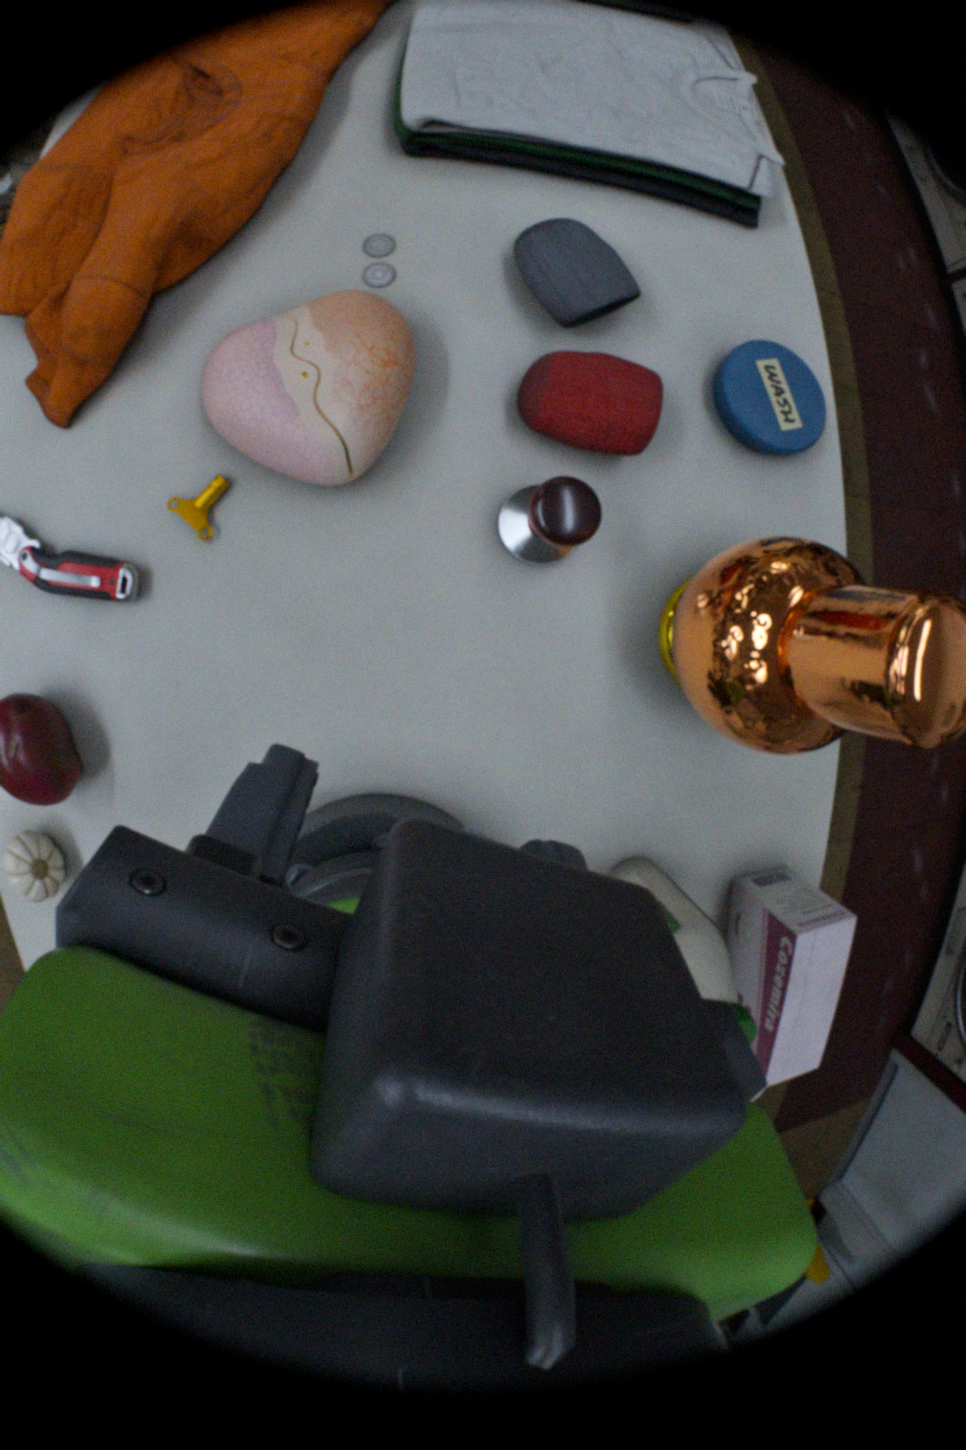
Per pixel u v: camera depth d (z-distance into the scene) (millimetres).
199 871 72
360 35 334
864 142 1221
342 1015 51
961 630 228
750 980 471
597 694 474
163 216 314
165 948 59
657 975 54
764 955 451
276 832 99
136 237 314
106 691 431
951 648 227
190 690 439
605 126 359
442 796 472
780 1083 1643
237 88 323
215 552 428
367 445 384
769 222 432
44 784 381
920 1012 1596
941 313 1338
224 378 359
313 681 449
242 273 396
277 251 396
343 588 443
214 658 438
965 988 1384
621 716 479
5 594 409
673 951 59
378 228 402
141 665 432
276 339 356
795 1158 1750
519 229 414
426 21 318
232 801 100
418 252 410
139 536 418
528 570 456
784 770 504
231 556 430
